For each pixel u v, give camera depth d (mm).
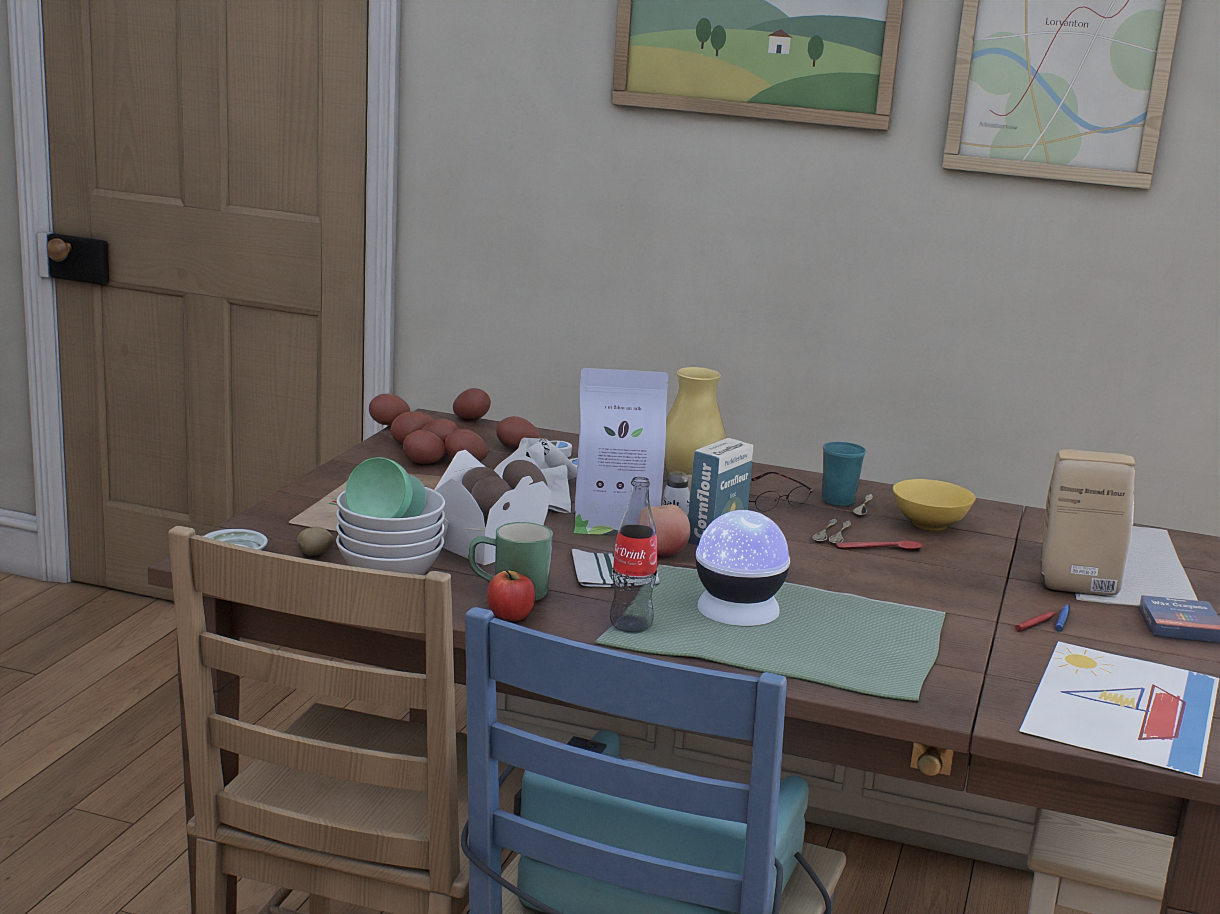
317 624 2206
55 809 2943
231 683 2281
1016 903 2845
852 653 2053
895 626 2146
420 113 3279
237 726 2018
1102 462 2241
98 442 3789
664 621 2113
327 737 2361
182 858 2815
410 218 3355
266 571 1892
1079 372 2997
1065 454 2267
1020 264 2975
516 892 1853
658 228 3184
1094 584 2283
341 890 2090
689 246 3174
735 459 2374
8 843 2827
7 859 2778
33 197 3630
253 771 2253
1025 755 1848
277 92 3383
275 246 3480
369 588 1861
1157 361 2946
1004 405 3061
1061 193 2915
